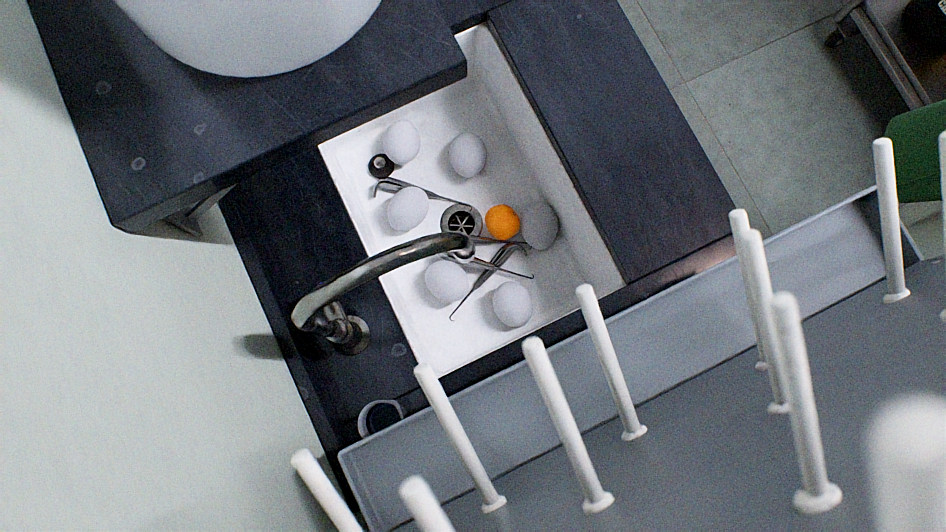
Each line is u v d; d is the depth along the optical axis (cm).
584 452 31.4
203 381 51.8
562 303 107.9
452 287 102.3
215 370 55.4
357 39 50.5
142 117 49.4
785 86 185.1
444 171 112.0
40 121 44.7
